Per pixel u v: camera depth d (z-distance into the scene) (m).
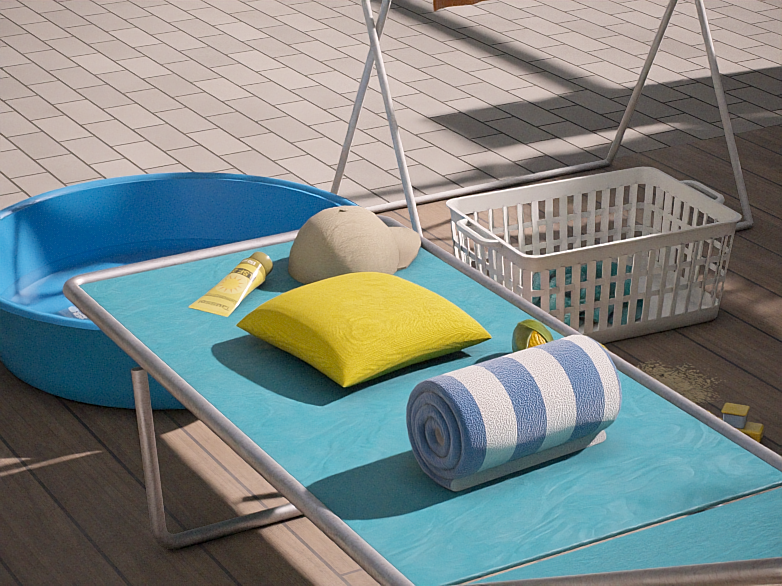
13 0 6.348
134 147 5.018
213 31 6.006
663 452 2.764
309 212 4.152
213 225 4.252
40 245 4.113
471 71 5.615
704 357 3.856
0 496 3.355
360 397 2.926
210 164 4.898
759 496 2.608
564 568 2.311
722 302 4.102
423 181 4.780
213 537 3.208
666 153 4.963
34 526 3.262
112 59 5.736
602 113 5.260
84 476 3.419
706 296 4.062
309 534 3.235
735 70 5.616
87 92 5.445
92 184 4.193
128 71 5.626
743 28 6.018
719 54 5.763
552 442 2.708
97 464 3.459
